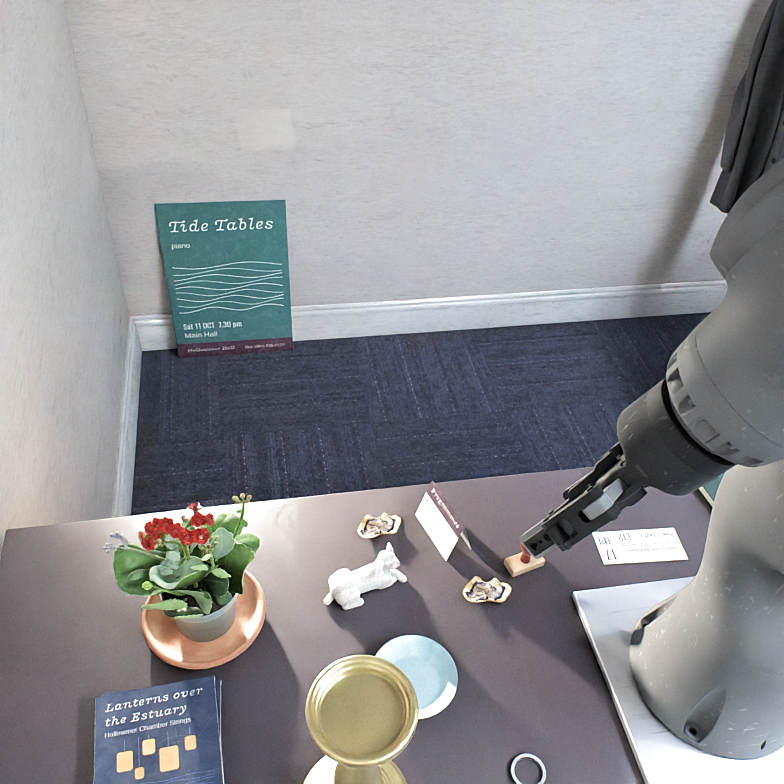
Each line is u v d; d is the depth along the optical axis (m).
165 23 2.125
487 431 2.682
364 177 2.567
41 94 1.723
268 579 1.151
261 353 2.899
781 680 0.911
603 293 3.109
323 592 1.141
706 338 0.478
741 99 2.522
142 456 2.494
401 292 2.926
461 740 0.999
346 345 2.968
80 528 1.194
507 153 2.607
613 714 1.038
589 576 1.194
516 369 2.934
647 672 1.035
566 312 3.133
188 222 2.548
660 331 3.168
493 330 3.099
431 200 2.676
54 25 1.904
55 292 1.718
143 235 2.561
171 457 2.499
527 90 2.465
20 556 1.151
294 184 2.537
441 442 2.628
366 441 2.608
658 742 0.999
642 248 3.004
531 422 2.730
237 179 2.487
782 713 0.956
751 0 2.390
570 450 2.643
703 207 2.922
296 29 2.204
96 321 2.157
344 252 2.754
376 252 2.780
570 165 2.686
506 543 1.228
